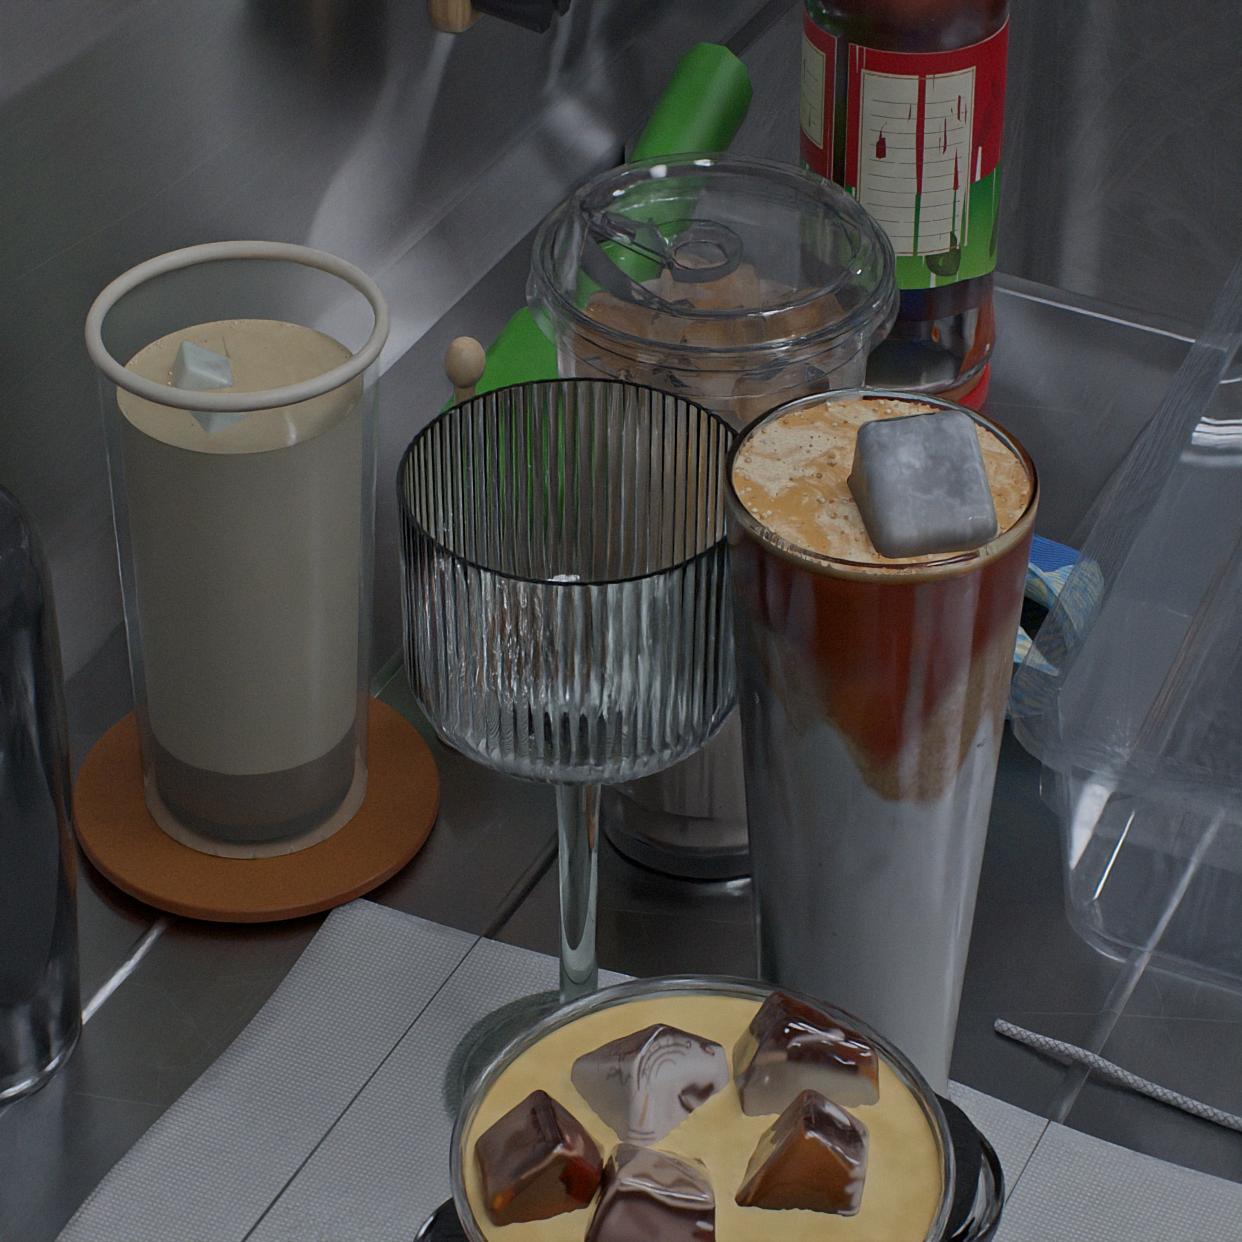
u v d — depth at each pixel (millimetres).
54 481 1082
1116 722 1054
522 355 1121
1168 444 1186
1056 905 982
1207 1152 900
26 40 1032
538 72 1340
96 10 1058
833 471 802
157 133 1096
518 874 993
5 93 1018
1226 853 1002
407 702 1061
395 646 1085
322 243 1210
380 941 965
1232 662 1080
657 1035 666
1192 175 1829
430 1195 884
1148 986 954
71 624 1080
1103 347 1239
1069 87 1828
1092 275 1877
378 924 971
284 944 967
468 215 1289
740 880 991
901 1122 668
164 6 1085
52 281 1058
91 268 1077
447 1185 887
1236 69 1794
